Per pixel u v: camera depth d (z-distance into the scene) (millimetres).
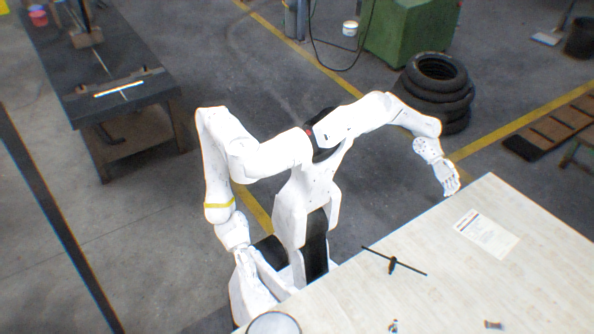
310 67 4147
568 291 1574
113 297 2418
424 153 1860
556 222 1800
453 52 4375
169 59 4222
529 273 1625
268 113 3627
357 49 4320
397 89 3507
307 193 1421
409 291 1566
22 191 2975
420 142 1865
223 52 4328
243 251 1447
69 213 2841
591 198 2985
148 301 2403
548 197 2987
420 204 2929
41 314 2344
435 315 1501
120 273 2527
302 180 1392
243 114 3614
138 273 2528
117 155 2988
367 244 2691
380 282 1590
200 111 1386
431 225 1781
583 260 1669
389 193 2997
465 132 3477
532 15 4986
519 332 1462
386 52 4071
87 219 2807
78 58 3068
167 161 3201
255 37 4554
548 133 3419
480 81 4004
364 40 3906
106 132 3162
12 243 2669
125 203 2907
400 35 3840
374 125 1376
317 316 1494
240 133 1246
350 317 1492
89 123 2652
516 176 3129
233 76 4021
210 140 1402
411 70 3345
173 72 4058
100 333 2272
